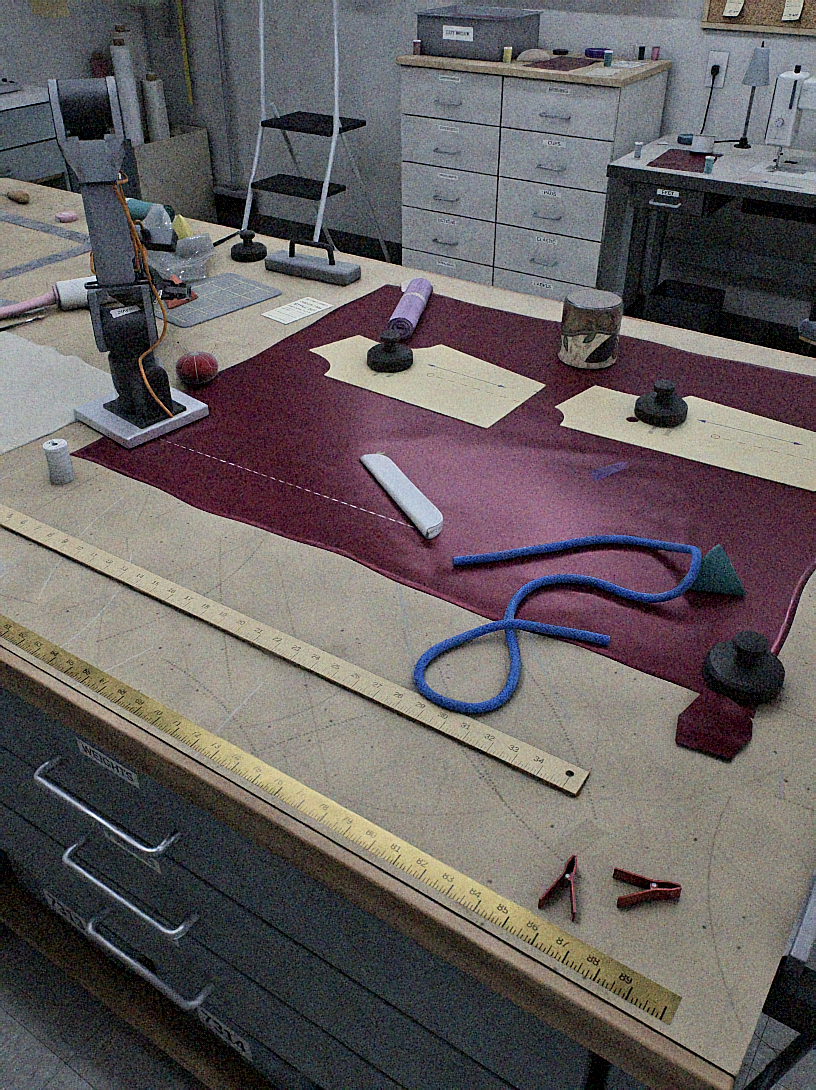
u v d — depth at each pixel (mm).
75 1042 1545
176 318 1717
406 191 3857
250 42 4508
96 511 1199
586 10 3582
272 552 1124
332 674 944
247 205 4156
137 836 1020
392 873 761
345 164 4539
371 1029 912
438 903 741
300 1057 1060
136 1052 1531
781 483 1244
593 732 885
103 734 917
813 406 1424
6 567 1103
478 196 3684
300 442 1342
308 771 849
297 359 1573
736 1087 1482
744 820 802
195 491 1235
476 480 1255
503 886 751
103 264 1254
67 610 1037
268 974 993
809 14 3176
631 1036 655
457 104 3519
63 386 1494
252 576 1086
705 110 3516
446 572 1089
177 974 1163
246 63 4579
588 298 1513
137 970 1120
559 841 786
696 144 3270
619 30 3550
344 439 1348
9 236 2126
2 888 1638
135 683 943
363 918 808
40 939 1559
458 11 3750
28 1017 1579
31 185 2479
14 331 1679
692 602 1042
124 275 1268
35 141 3834
